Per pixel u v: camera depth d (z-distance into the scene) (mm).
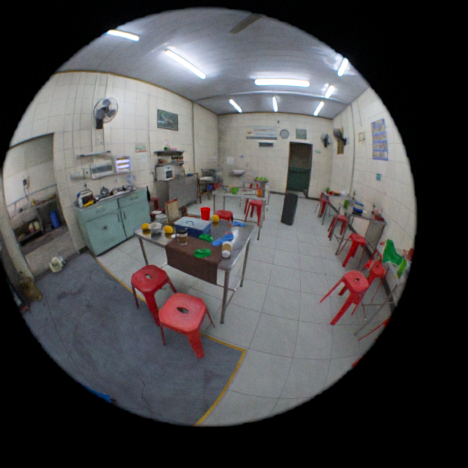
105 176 2196
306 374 468
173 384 557
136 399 347
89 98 1390
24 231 1951
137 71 1708
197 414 303
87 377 345
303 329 892
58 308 887
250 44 1080
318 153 4132
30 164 1860
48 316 706
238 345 885
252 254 2057
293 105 3330
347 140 2379
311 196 4828
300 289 1350
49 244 2062
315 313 1009
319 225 2810
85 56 605
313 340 750
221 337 970
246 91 2993
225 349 860
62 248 2013
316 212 3586
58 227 2895
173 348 864
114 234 2146
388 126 612
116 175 2400
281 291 1376
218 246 971
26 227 2028
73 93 1072
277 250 2102
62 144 1319
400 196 719
